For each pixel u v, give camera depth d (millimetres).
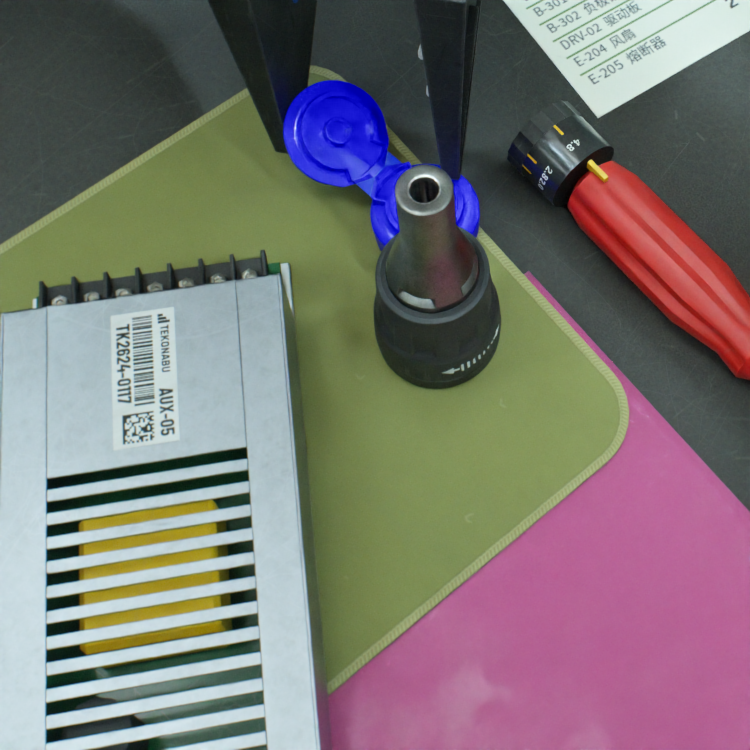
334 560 529
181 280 563
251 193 602
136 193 600
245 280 537
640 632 524
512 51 647
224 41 643
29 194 601
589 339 580
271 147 614
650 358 577
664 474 553
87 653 478
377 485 544
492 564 533
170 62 636
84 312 527
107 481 497
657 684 515
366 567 528
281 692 465
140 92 628
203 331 526
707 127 632
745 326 559
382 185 587
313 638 482
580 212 584
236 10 536
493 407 561
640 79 642
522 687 512
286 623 476
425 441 553
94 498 528
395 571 528
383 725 504
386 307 522
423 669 514
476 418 558
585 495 548
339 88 589
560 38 651
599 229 580
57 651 501
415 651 517
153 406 511
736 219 610
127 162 610
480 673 514
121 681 465
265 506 495
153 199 599
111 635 471
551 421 559
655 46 651
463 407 560
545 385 566
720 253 602
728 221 609
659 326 584
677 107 636
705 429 563
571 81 640
